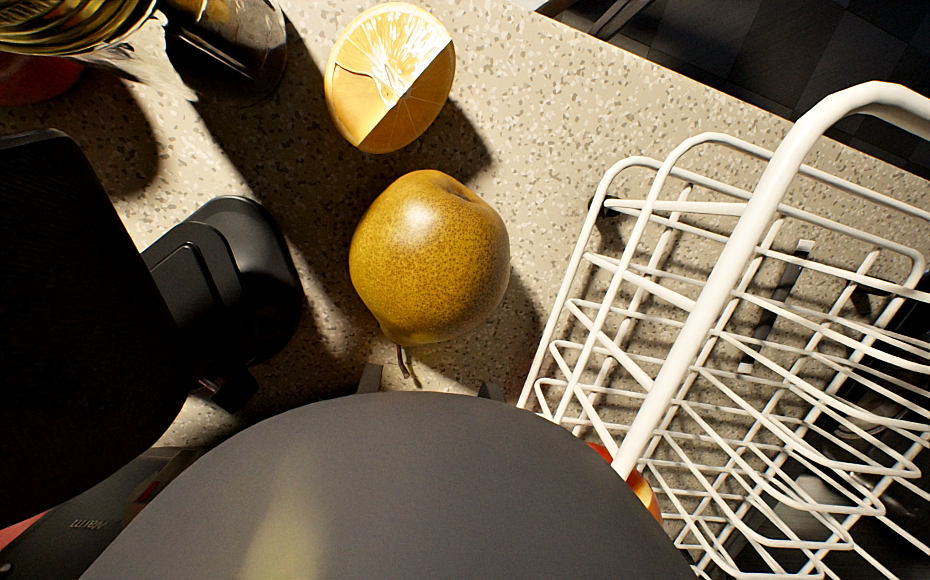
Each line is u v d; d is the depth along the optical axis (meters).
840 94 0.070
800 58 1.031
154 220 0.165
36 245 0.070
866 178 0.209
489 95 0.165
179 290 0.144
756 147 0.119
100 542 0.136
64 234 0.077
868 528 0.531
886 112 0.073
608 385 0.243
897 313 0.251
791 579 0.187
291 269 0.180
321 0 0.143
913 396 0.547
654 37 0.957
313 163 0.165
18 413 0.066
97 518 0.143
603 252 0.204
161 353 0.099
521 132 0.173
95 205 0.087
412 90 0.132
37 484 0.089
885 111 0.073
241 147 0.159
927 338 0.526
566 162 0.181
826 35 1.016
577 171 0.184
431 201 0.118
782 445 0.296
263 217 0.167
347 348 0.205
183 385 0.108
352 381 0.214
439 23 0.124
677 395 0.232
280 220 0.173
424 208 0.116
